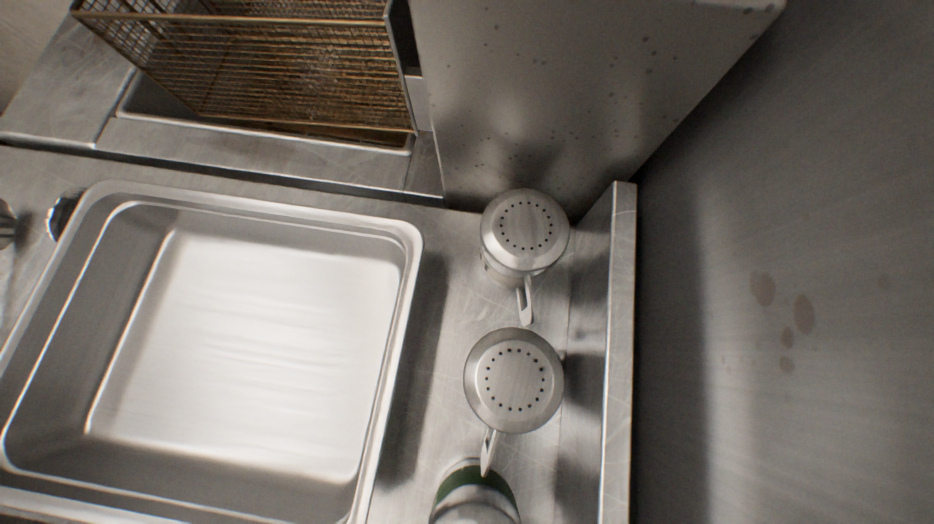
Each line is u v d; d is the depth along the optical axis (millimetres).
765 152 169
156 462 286
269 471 290
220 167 379
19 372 265
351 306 332
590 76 182
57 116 399
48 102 405
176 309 332
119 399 310
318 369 315
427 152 381
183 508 242
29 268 347
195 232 352
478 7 155
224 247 350
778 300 149
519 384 219
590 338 256
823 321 129
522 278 276
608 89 189
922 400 97
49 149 407
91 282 301
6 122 397
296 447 297
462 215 359
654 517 215
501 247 247
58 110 401
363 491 232
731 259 182
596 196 308
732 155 193
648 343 255
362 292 336
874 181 118
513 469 292
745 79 192
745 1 137
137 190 298
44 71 418
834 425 119
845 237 125
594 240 282
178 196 296
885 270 111
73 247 287
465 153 274
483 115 226
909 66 113
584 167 266
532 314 255
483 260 294
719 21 145
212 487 266
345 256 344
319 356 319
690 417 195
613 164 256
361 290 336
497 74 191
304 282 339
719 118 210
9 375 259
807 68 152
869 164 121
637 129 216
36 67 420
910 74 112
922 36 111
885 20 123
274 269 343
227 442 299
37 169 379
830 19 145
